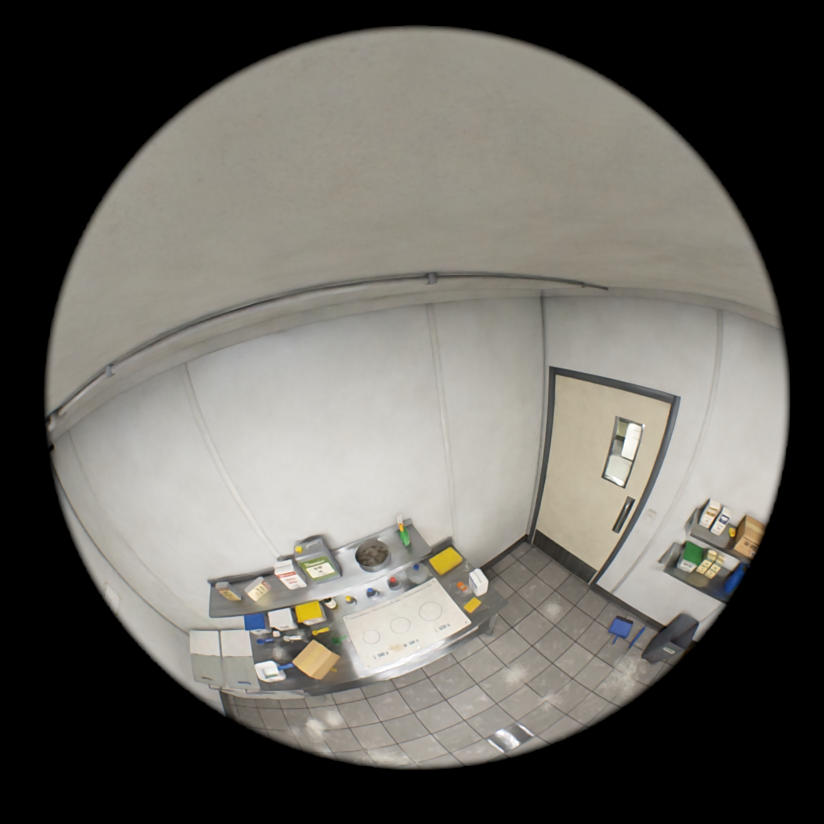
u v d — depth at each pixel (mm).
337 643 934
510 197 153
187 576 769
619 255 305
